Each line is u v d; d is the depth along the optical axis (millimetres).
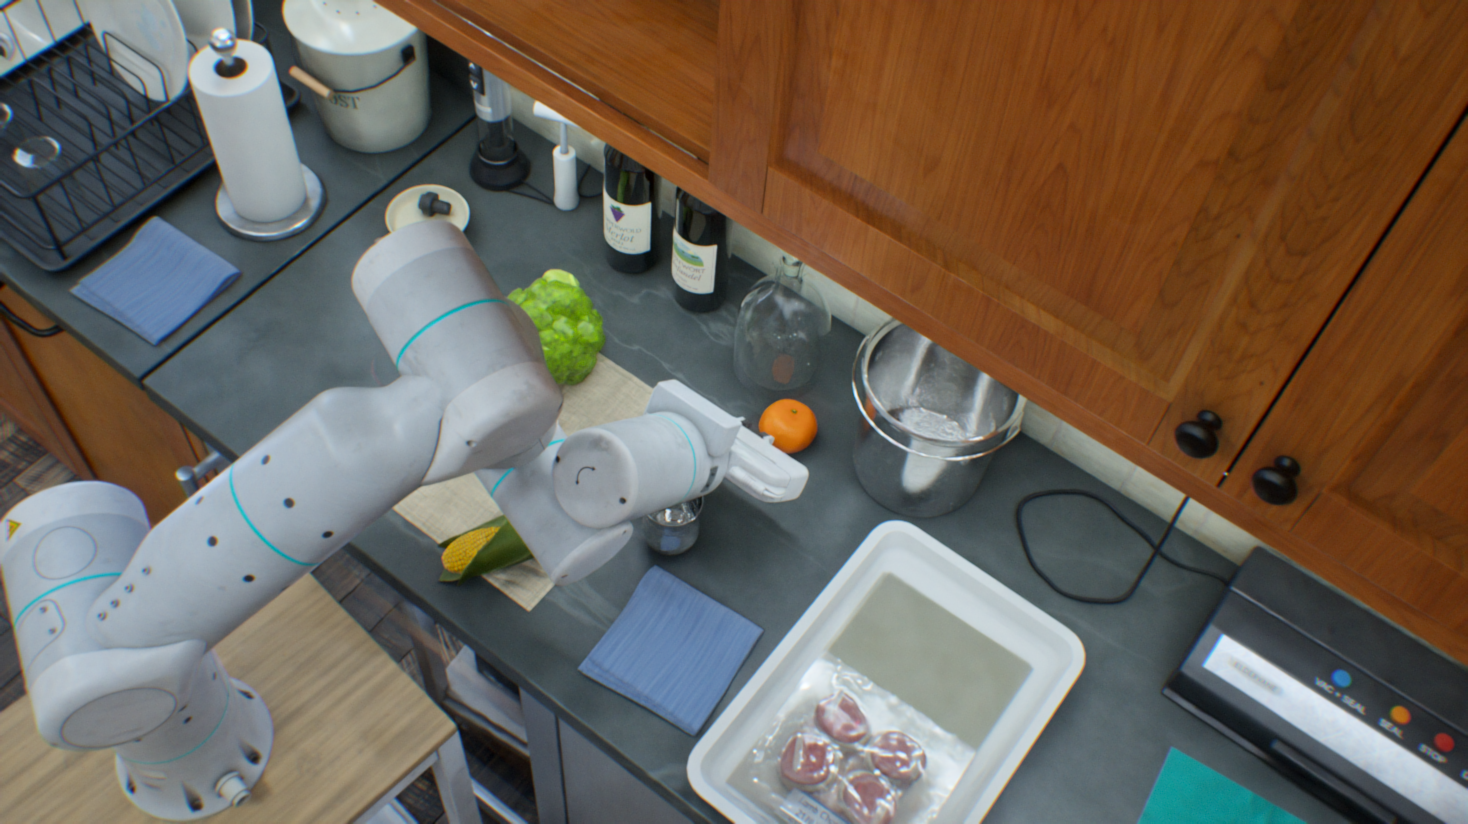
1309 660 1520
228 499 1071
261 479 1062
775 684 1544
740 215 1288
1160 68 901
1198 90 894
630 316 1833
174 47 1876
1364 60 810
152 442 2056
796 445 1698
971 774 1505
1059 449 1742
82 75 2017
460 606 1584
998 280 1138
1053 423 1716
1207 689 1526
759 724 1522
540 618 1581
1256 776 1526
